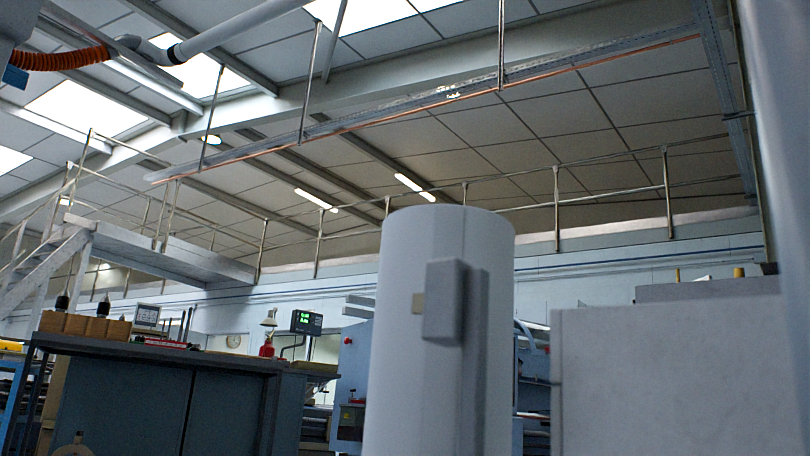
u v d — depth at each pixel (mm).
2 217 12325
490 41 6468
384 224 1328
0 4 2518
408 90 6963
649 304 911
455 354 1125
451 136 9293
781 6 652
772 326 810
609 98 7559
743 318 833
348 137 9571
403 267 1216
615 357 913
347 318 8277
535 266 6965
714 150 8591
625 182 10212
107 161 10531
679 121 7898
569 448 907
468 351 906
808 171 587
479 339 904
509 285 1248
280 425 2911
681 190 10238
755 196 5537
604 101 7649
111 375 2704
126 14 7032
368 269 8351
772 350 801
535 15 6130
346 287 8470
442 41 6771
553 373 959
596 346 935
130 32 7421
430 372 1115
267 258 16063
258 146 6618
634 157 9163
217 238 15275
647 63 6694
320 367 3095
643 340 899
